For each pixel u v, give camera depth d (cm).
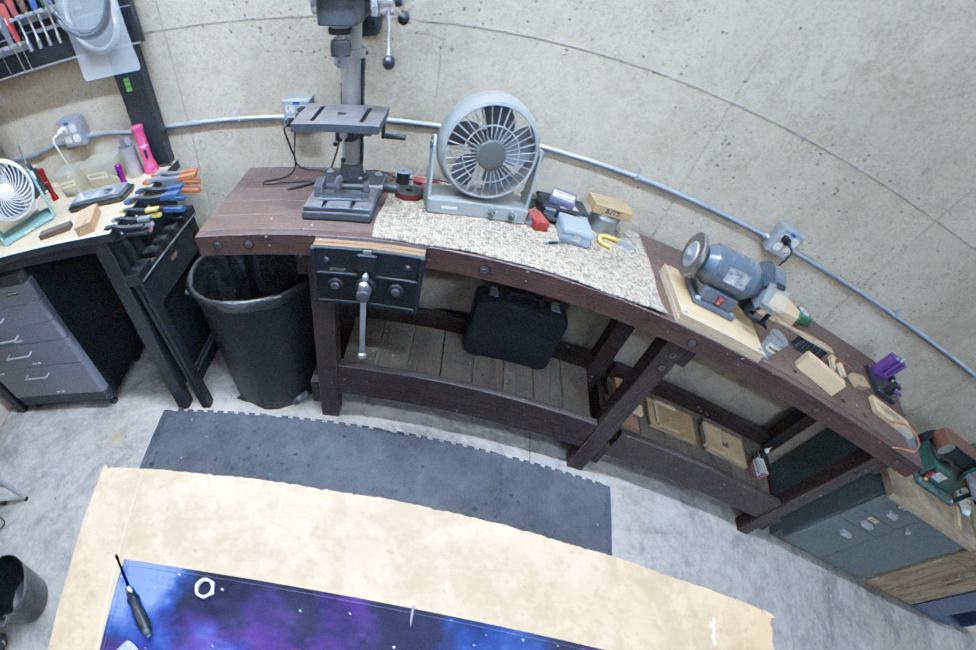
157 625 80.5
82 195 92.1
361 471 185.1
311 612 80.6
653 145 68.2
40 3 43.1
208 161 100.9
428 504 182.3
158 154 92.4
